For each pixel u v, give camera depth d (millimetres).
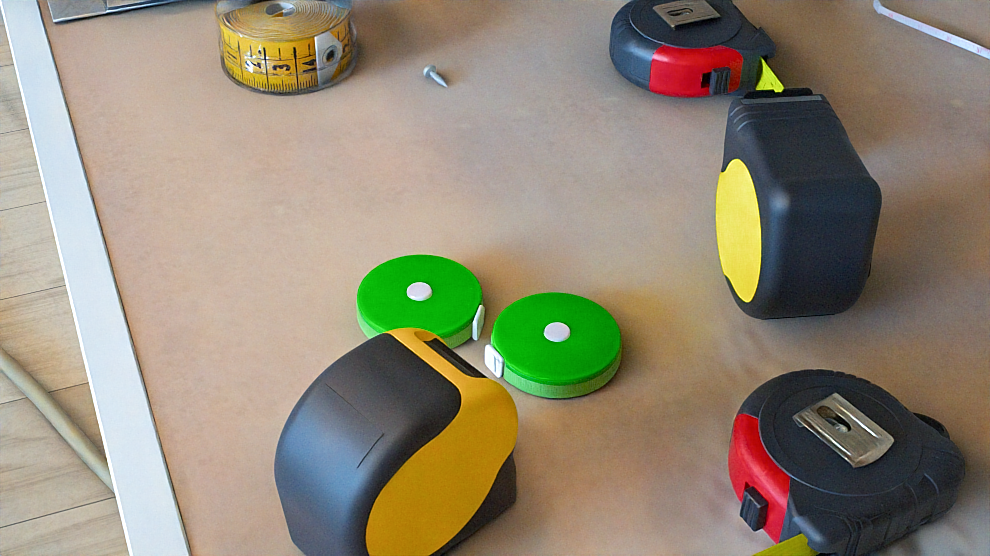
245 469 484
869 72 687
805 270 504
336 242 580
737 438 464
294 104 657
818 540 430
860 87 677
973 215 601
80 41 697
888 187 615
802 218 491
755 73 657
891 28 720
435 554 446
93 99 658
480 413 422
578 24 718
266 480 480
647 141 639
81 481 675
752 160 512
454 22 717
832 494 443
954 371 527
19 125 903
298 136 637
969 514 473
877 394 477
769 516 452
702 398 514
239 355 527
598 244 581
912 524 454
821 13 731
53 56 687
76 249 572
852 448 453
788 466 451
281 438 422
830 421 467
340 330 539
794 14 729
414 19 719
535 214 596
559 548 460
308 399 418
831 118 527
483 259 573
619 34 663
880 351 535
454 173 618
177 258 570
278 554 456
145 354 527
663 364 527
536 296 540
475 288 543
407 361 422
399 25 714
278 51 649
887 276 569
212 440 494
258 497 474
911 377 524
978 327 546
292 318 543
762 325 545
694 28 662
